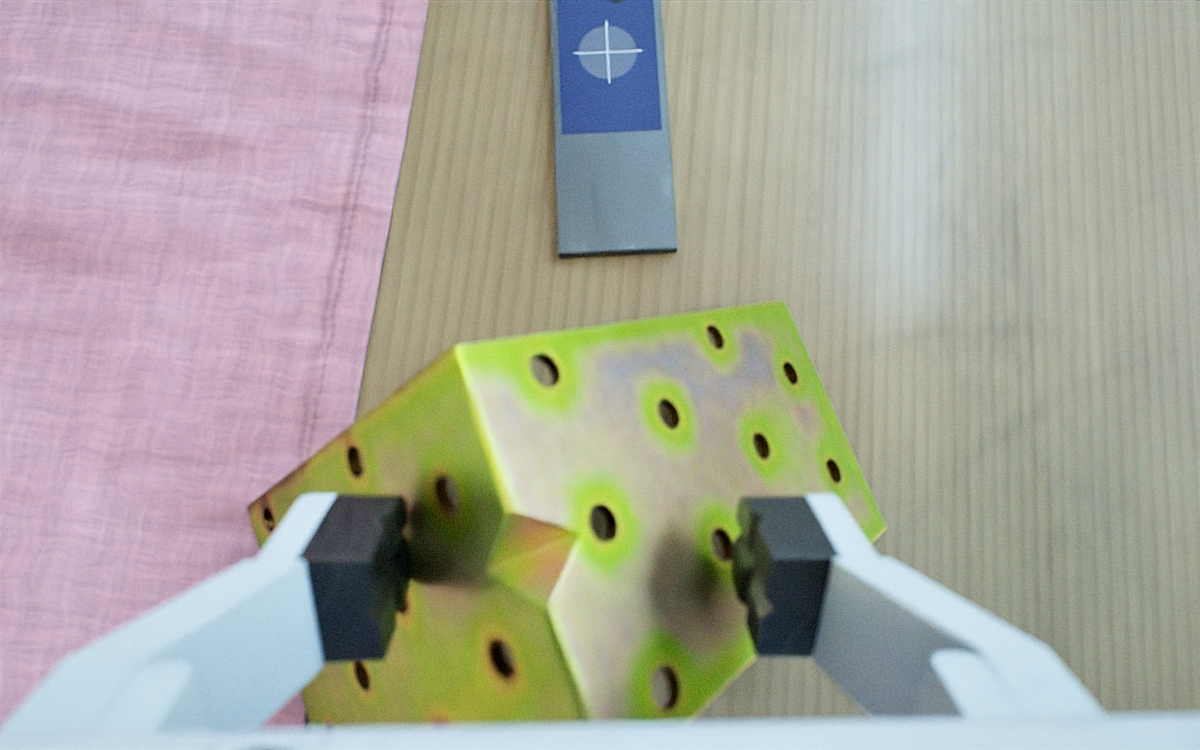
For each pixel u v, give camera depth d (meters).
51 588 0.149
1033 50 0.172
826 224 0.165
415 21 0.173
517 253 0.164
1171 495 0.153
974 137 0.168
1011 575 0.150
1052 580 0.150
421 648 0.103
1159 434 0.155
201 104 0.169
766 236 0.164
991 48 0.173
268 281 0.161
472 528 0.089
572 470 0.092
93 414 0.156
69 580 0.149
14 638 0.147
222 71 0.171
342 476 0.114
